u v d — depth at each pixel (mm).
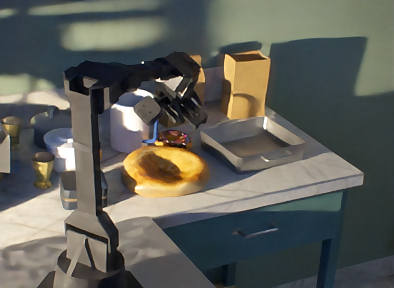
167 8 2513
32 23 2335
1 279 1765
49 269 1806
